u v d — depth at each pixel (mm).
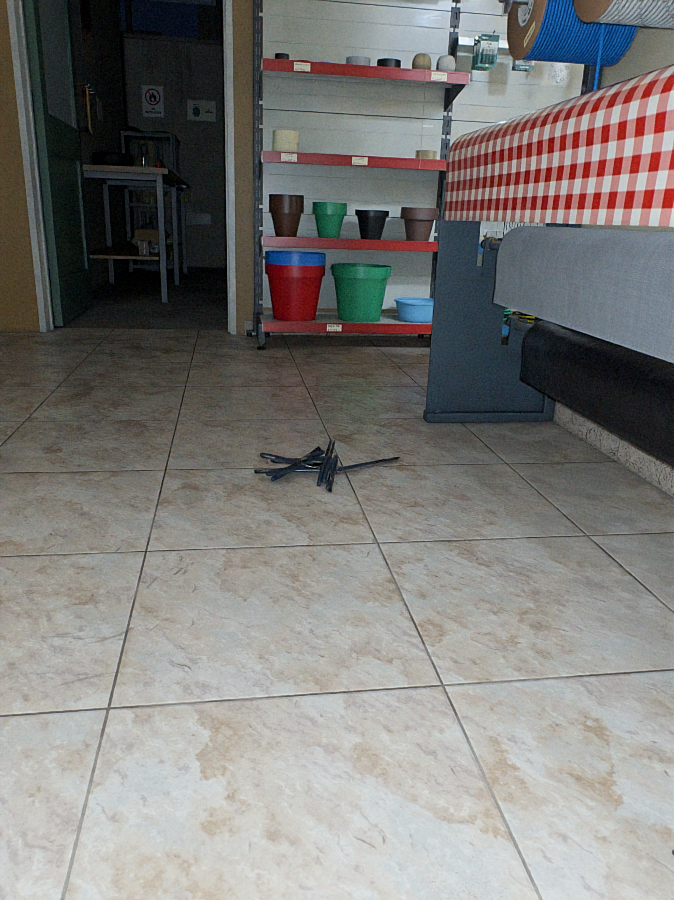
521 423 2182
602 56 1706
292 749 814
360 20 3151
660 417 1301
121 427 1993
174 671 944
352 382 2644
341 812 730
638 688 945
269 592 1150
